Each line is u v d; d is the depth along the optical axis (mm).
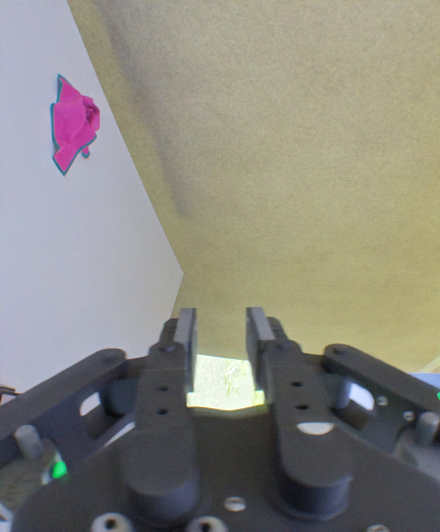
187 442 53
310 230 1302
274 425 65
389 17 571
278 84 794
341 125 863
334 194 1105
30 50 471
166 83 842
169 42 731
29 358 554
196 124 956
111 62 796
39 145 545
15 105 470
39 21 470
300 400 68
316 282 1645
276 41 689
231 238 1450
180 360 96
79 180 676
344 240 1313
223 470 56
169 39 723
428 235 1174
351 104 797
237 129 949
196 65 782
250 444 63
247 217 1306
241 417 72
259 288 1808
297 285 1706
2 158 465
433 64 634
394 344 2210
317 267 1525
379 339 2168
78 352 704
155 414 64
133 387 96
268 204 1218
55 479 50
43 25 482
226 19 659
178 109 916
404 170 943
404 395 74
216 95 856
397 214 1118
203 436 65
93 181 726
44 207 580
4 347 494
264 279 1712
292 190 1131
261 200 1206
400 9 546
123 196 862
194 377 118
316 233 1311
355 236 1277
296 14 620
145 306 1031
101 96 708
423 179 953
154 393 71
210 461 58
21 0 413
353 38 639
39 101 523
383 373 85
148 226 1020
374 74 705
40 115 533
